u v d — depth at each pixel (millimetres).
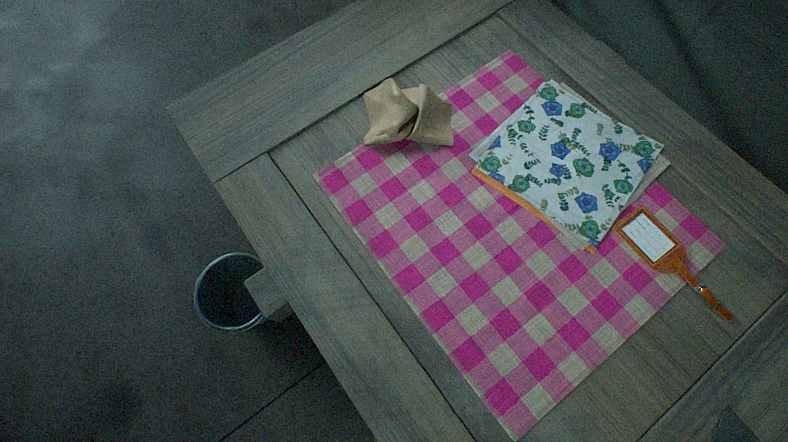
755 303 561
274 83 707
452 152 656
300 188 638
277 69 719
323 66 720
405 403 516
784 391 515
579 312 559
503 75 712
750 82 860
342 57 727
